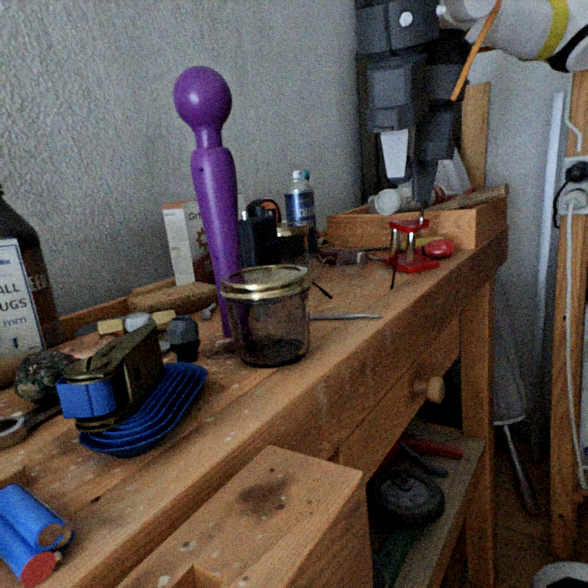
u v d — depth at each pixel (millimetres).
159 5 894
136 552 269
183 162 957
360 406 508
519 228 1602
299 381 424
